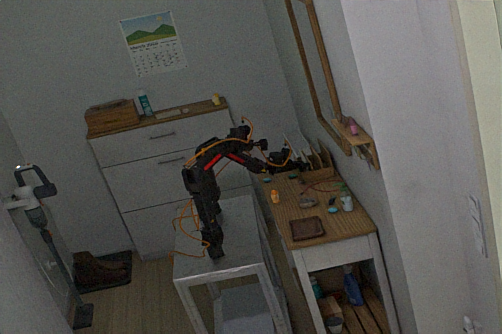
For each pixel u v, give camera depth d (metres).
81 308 4.457
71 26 4.403
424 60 2.478
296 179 3.836
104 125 4.525
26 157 4.798
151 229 4.926
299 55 3.737
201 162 3.150
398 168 2.677
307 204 3.482
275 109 4.873
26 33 4.383
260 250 3.288
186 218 3.757
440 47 2.302
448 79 2.342
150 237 4.956
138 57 4.565
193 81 4.698
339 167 3.730
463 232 2.806
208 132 4.633
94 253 5.222
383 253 3.284
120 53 4.536
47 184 4.023
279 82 4.780
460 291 3.001
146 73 4.625
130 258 5.147
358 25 2.385
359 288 3.740
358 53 2.435
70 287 4.378
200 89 4.732
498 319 2.723
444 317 3.059
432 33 2.327
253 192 4.891
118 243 5.221
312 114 4.053
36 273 2.395
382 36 2.415
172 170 4.731
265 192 3.756
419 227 2.817
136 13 4.421
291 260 4.253
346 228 3.228
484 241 2.563
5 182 4.245
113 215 5.105
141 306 4.529
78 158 4.855
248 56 4.663
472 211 2.562
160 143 4.626
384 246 3.193
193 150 4.681
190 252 3.399
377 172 2.768
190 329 4.191
